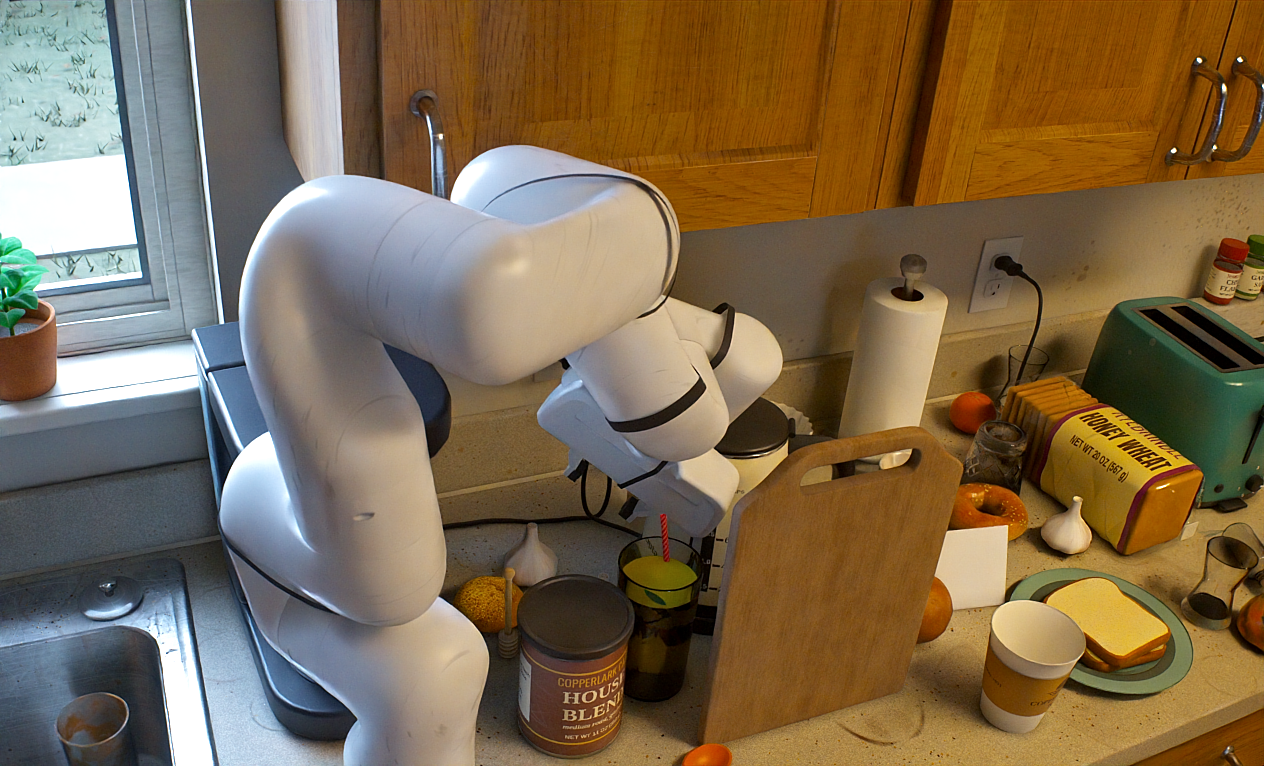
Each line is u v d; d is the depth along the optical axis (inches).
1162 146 43.77
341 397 23.78
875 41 36.03
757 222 37.81
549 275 22.47
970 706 44.24
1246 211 69.05
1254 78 42.45
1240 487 56.58
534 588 40.62
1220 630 48.80
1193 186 65.81
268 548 27.35
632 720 42.70
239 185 43.61
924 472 38.41
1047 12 38.23
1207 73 41.77
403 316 22.49
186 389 45.82
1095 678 45.04
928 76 38.22
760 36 34.37
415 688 28.26
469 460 53.69
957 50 37.48
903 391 55.49
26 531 46.28
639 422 32.70
